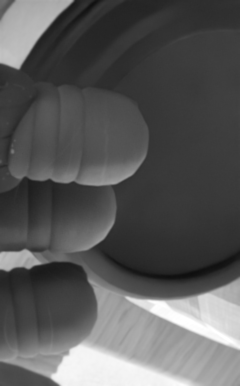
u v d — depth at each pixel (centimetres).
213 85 19.8
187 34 18.9
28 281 17.8
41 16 19.8
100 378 141.0
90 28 18.9
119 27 18.6
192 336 37.4
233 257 21.6
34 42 19.4
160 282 20.9
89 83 18.5
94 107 15.7
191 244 21.1
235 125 20.4
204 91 19.8
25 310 17.5
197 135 20.1
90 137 15.6
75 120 15.6
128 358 36.5
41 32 19.4
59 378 137.8
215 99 19.9
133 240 20.5
